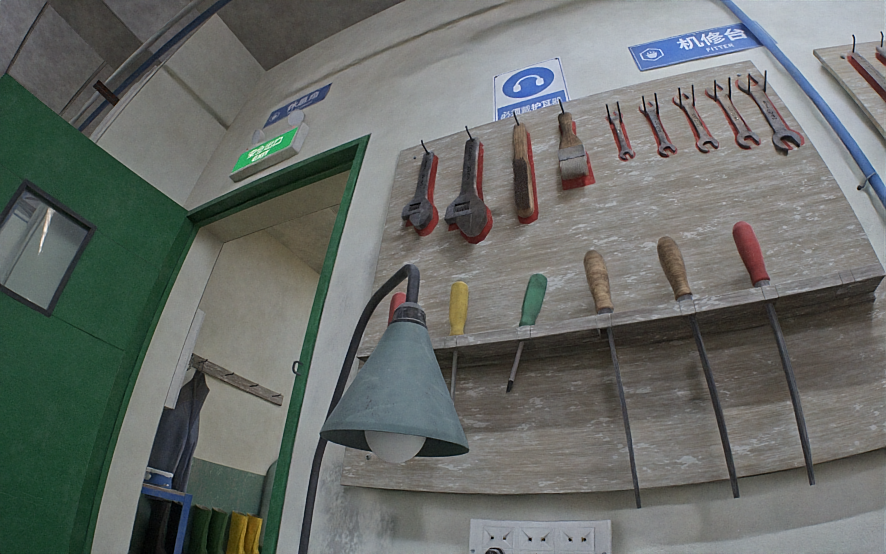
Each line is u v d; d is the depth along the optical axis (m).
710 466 0.430
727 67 0.751
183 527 1.395
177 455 1.945
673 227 0.625
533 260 0.709
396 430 0.318
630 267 0.623
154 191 1.440
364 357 0.677
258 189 1.450
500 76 1.132
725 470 0.419
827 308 0.442
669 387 0.505
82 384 1.058
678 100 0.752
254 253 2.987
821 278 0.425
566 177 0.742
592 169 0.760
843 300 0.435
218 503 2.228
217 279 2.636
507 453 0.552
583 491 0.482
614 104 0.830
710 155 0.661
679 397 0.492
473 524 0.519
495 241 0.767
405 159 1.032
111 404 1.169
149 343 1.349
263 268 3.046
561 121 0.831
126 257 1.295
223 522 2.095
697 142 0.687
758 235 0.551
